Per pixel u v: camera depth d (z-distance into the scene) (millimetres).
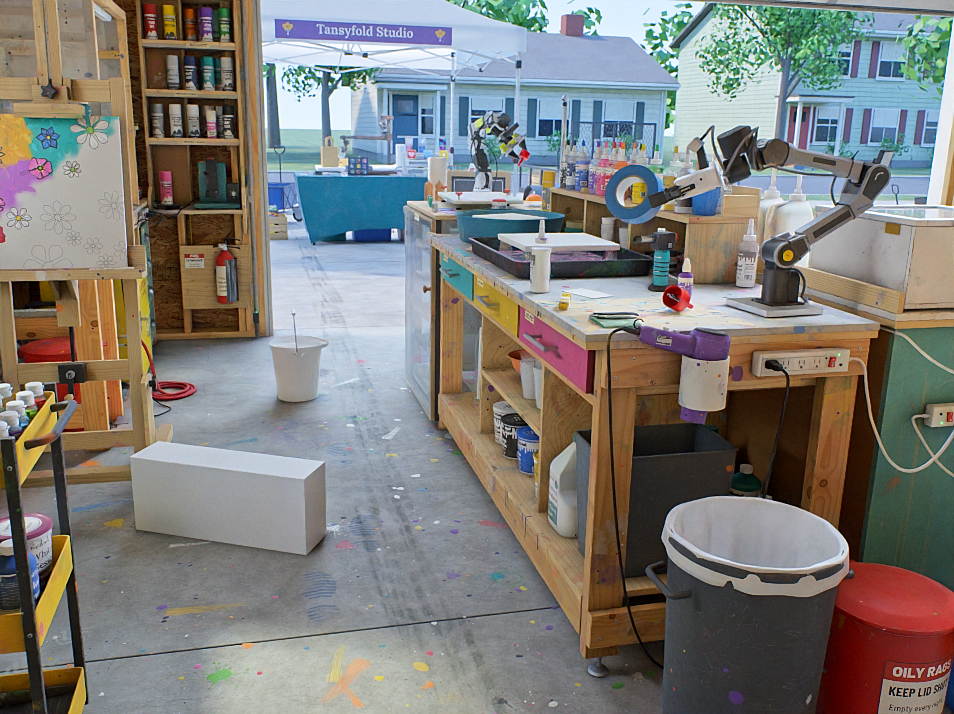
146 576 2552
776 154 2038
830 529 1651
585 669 2156
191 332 5348
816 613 1539
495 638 2279
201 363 4810
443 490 3199
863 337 2047
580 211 3654
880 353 2140
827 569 1510
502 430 2970
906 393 2139
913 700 1706
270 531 2709
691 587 1584
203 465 2722
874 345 2160
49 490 3128
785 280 2126
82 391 3437
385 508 3038
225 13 4870
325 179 9369
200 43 4850
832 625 1770
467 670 2142
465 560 2686
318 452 3543
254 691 2046
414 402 4210
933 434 2190
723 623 1549
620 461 1998
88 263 2927
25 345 3528
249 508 2709
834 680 1778
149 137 4939
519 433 2827
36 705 1510
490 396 3175
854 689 1742
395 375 4658
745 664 1551
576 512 2380
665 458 2113
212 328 5463
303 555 2696
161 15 4865
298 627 2310
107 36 4955
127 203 2988
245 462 2753
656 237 2352
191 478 2739
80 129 2880
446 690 2065
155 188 5077
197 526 2776
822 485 2153
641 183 2852
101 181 2911
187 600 2429
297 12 7547
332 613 2380
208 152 5236
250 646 2220
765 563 1778
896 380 2122
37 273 2803
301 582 2537
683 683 1644
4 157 2834
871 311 2135
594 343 1883
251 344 5245
